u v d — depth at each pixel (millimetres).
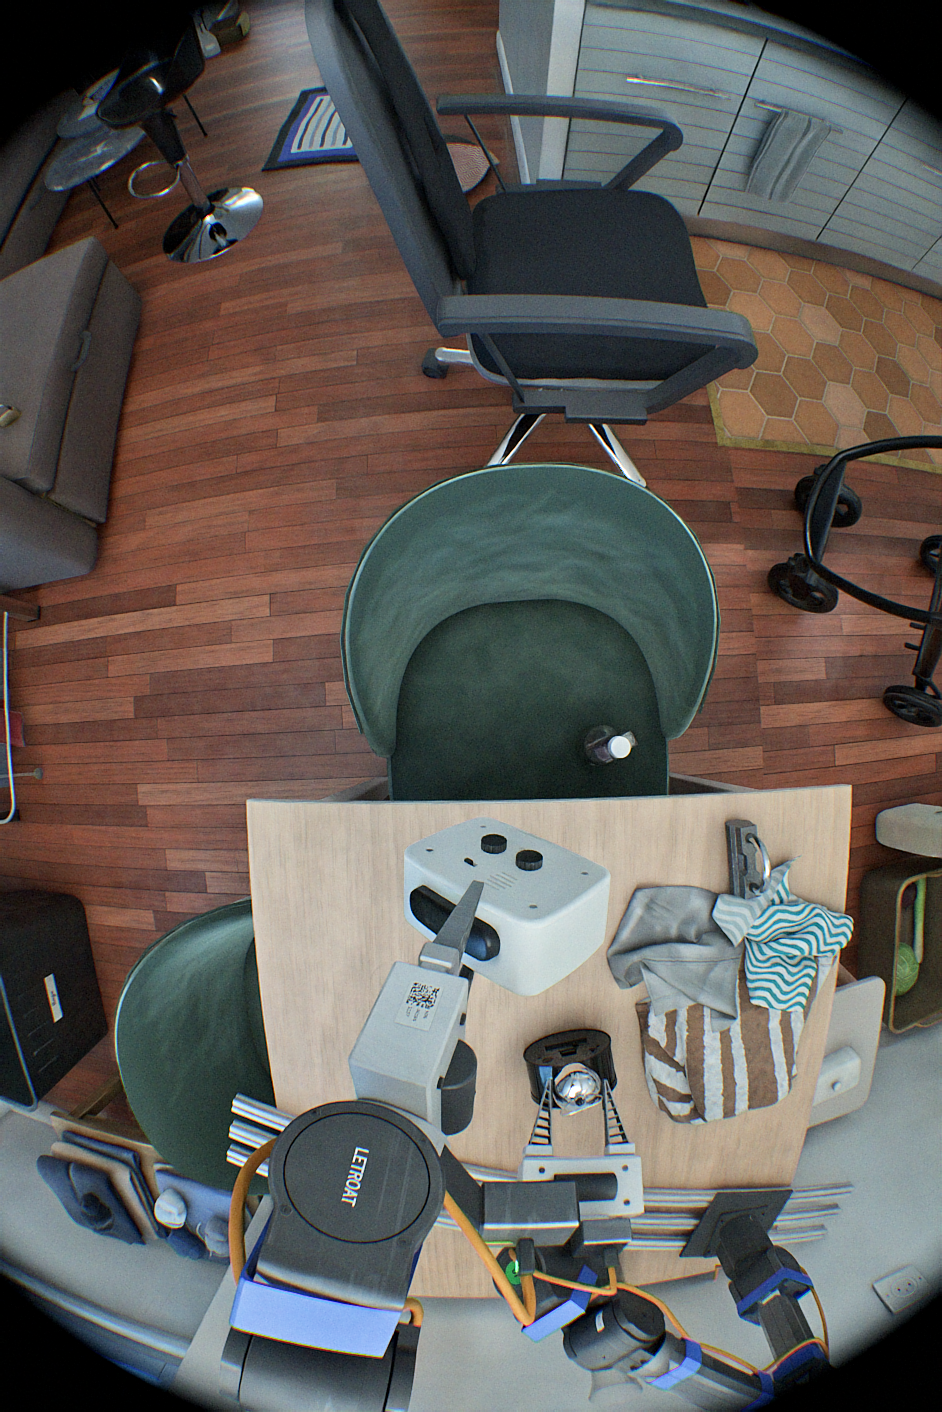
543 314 686
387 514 1438
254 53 1544
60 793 1421
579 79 854
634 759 945
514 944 337
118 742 1424
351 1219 141
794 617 1420
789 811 661
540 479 676
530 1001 656
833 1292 497
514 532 768
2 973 983
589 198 893
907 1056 1106
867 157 892
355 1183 153
